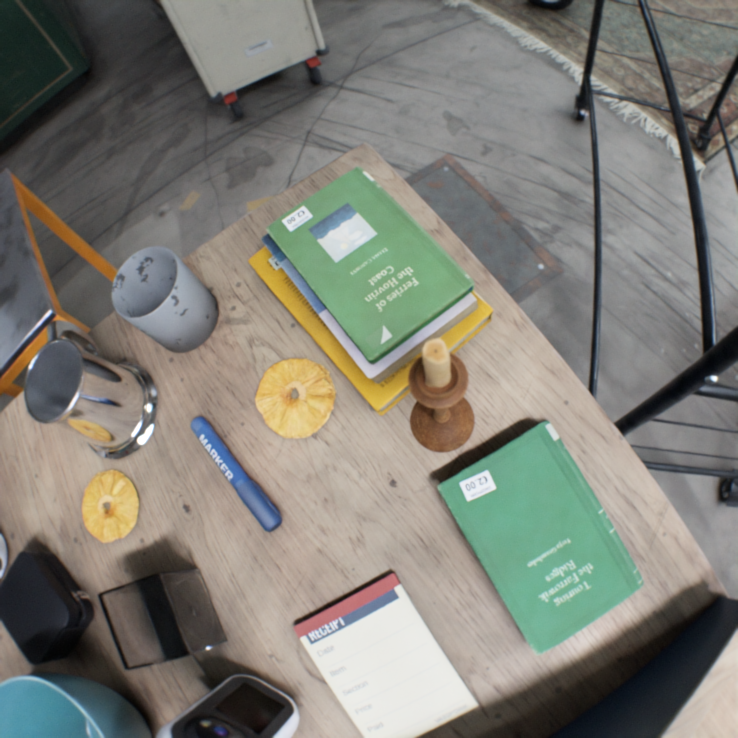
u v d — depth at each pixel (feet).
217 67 4.815
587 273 4.505
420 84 5.544
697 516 3.681
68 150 6.252
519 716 1.230
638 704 1.024
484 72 5.506
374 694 1.287
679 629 1.234
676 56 5.362
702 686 0.888
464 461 1.504
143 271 1.619
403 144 5.251
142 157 5.828
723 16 5.618
